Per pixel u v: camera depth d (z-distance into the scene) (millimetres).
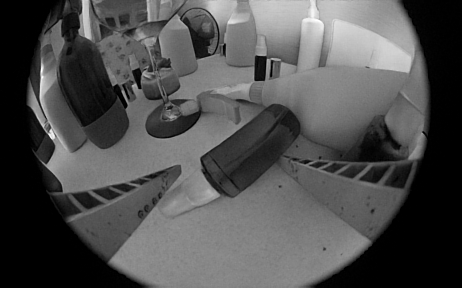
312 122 80
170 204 54
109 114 102
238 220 59
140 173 87
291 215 56
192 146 118
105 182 67
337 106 63
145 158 102
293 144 110
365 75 51
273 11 578
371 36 204
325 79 73
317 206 55
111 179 73
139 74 232
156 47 509
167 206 53
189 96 201
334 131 67
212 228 54
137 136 127
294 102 102
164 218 56
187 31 246
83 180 55
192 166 99
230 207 68
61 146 75
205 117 154
